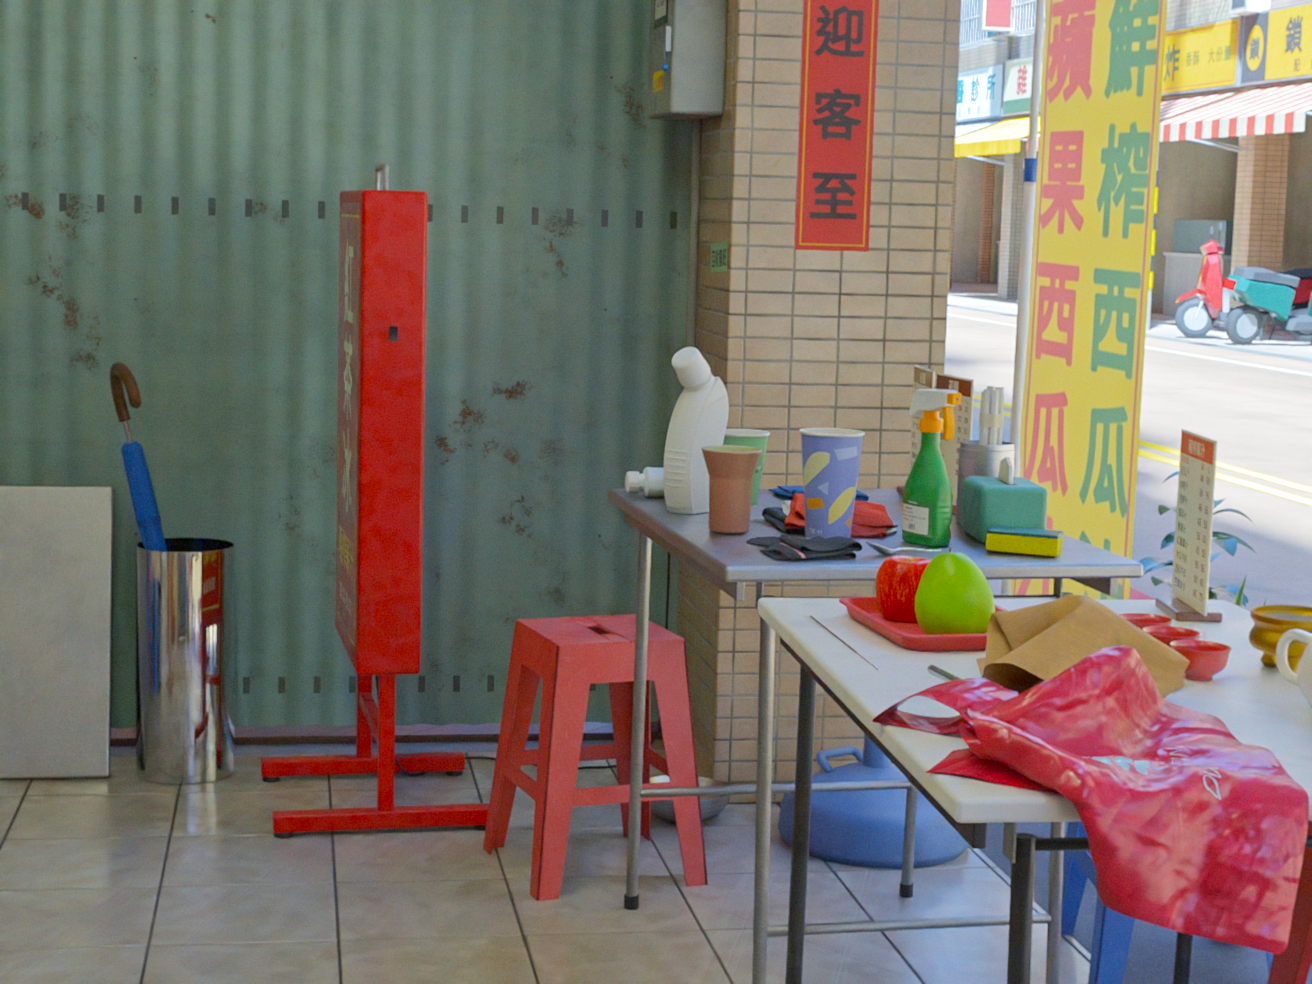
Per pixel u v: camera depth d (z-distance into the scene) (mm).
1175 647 2179
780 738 4305
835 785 3682
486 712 4719
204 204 4472
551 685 3679
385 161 4521
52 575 4373
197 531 4551
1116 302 4029
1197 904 1717
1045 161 4346
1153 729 1915
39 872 3743
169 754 4322
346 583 4149
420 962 3351
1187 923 1715
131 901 3602
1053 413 4308
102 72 4409
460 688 4703
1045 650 2061
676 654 3747
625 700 3997
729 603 4251
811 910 3661
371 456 3917
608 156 4606
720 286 4247
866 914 3654
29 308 4445
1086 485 4157
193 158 4449
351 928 3501
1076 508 4201
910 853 3731
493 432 4643
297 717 4637
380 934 3477
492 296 4599
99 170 4434
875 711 2004
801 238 4179
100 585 4387
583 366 4643
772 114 4138
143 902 3599
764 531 3140
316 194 4511
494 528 4670
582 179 4595
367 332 3886
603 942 3468
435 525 4639
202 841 3953
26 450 4482
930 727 1939
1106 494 4071
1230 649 2175
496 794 3910
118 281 4456
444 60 4513
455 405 4617
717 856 3956
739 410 4203
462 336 4604
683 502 3284
